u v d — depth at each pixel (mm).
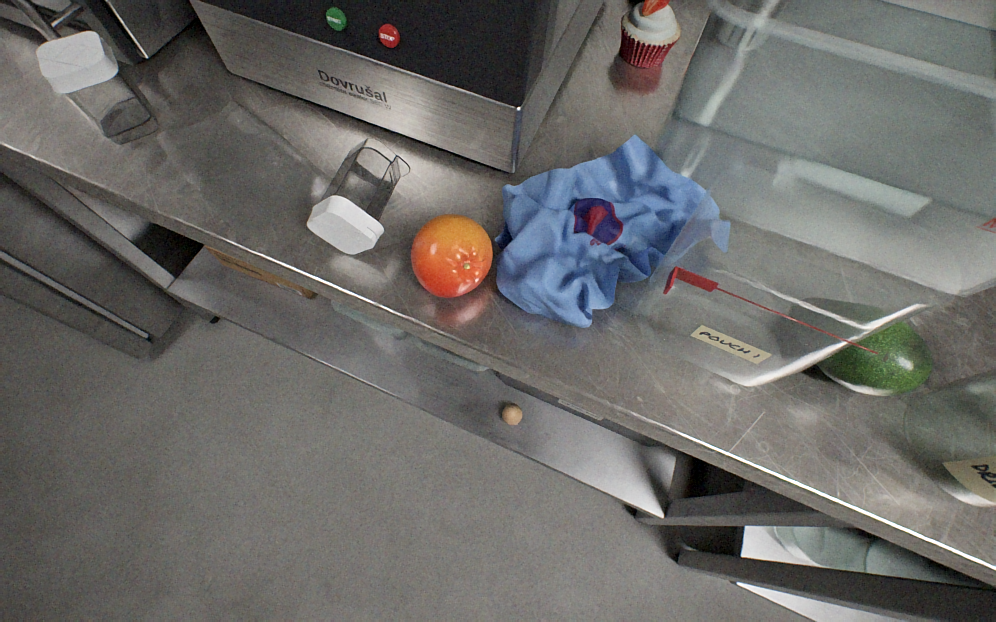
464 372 1053
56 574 1047
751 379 377
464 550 1097
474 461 1188
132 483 1136
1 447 1163
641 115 537
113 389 1237
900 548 922
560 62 484
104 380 1247
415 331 429
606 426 981
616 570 1090
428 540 1104
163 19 534
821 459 369
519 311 418
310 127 510
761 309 428
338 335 1082
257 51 476
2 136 488
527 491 1160
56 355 1273
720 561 895
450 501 1144
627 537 1122
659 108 543
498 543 1106
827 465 367
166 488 1134
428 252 375
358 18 396
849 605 592
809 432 378
